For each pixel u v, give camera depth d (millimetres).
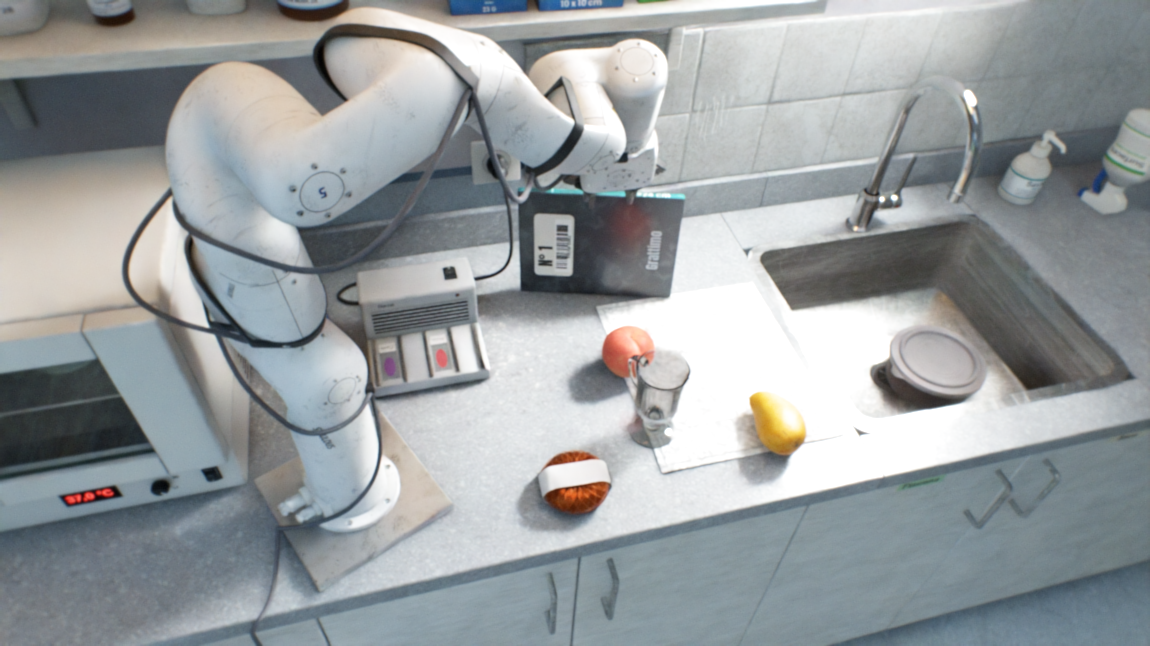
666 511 1084
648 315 1342
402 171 655
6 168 953
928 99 1497
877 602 1626
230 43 878
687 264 1445
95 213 903
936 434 1199
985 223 1570
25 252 853
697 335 1315
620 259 1315
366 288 1204
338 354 833
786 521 1213
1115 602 1991
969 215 1592
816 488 1121
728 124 1413
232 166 628
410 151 640
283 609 964
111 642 929
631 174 1042
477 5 948
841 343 1587
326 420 868
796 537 1269
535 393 1217
